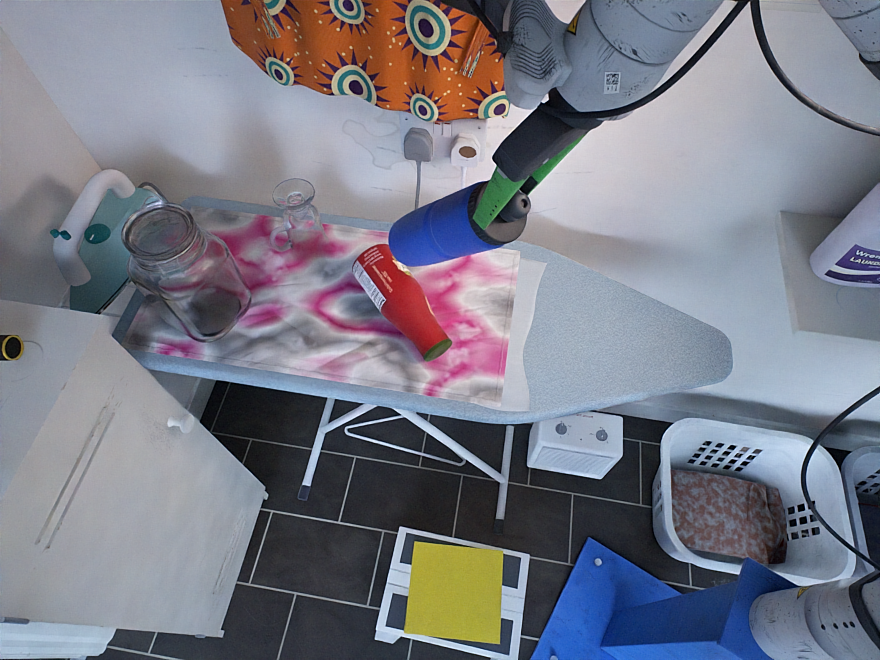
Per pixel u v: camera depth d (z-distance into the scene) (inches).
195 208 43.00
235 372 36.26
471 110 33.61
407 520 65.33
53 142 42.95
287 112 39.45
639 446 69.91
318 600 61.17
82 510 33.18
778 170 36.82
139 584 40.50
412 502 66.35
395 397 35.47
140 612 41.23
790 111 33.19
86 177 46.73
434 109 33.52
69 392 30.19
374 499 66.49
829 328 34.93
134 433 37.05
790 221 39.14
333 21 30.05
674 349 37.30
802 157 35.71
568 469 66.31
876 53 12.29
